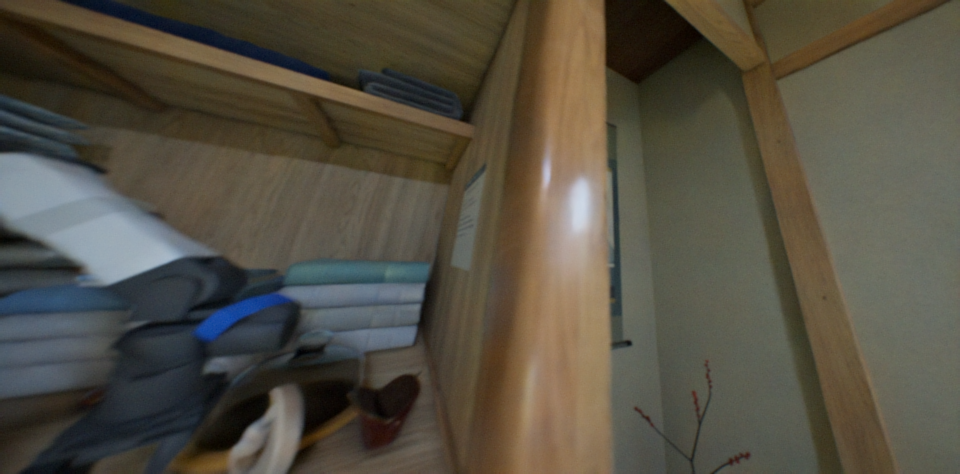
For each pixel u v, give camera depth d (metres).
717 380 0.787
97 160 0.631
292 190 0.810
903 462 0.493
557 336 0.179
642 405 0.876
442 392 0.401
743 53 0.810
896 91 0.604
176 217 0.673
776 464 0.638
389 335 0.598
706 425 0.786
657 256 1.073
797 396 0.632
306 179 0.836
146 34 0.465
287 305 0.294
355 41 0.752
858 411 0.530
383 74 0.690
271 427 0.244
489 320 0.222
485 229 0.392
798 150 0.735
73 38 0.490
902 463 0.494
